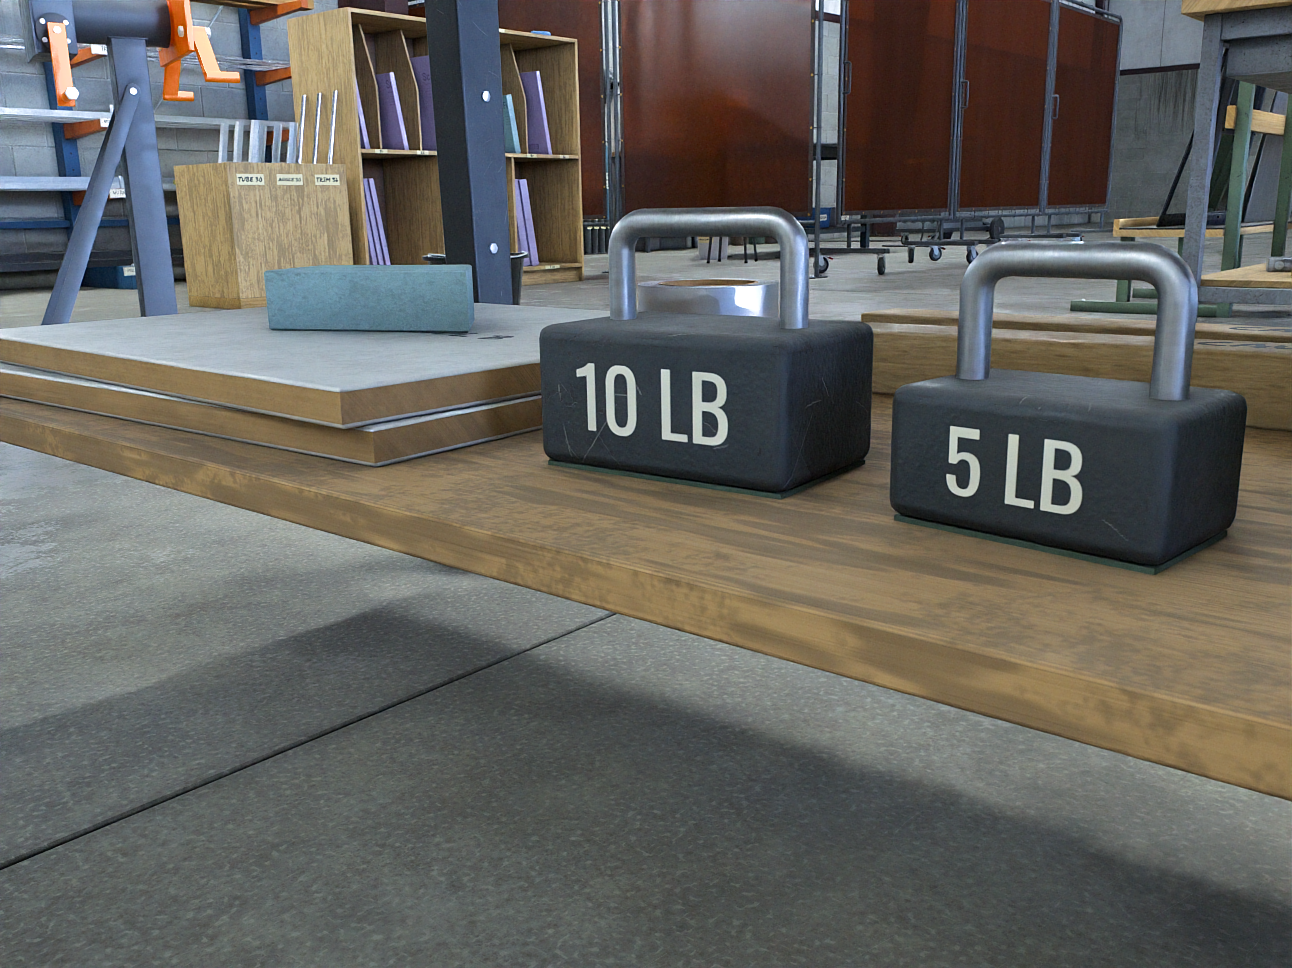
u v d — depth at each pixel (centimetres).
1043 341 61.6
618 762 85.0
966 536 38.9
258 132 499.1
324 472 50.3
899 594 33.2
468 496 45.6
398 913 67.2
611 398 47.7
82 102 687.3
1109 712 27.3
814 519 41.3
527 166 663.3
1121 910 66.2
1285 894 67.4
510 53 621.5
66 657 107.4
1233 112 374.0
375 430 50.6
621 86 701.2
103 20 234.9
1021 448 36.6
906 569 35.5
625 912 66.9
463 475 49.2
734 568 35.9
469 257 125.5
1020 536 37.3
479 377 55.2
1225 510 37.0
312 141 547.8
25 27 233.6
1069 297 481.6
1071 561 36.0
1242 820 75.5
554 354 49.1
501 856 72.9
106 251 681.0
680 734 89.3
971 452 37.9
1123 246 35.9
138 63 241.4
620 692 97.3
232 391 55.6
